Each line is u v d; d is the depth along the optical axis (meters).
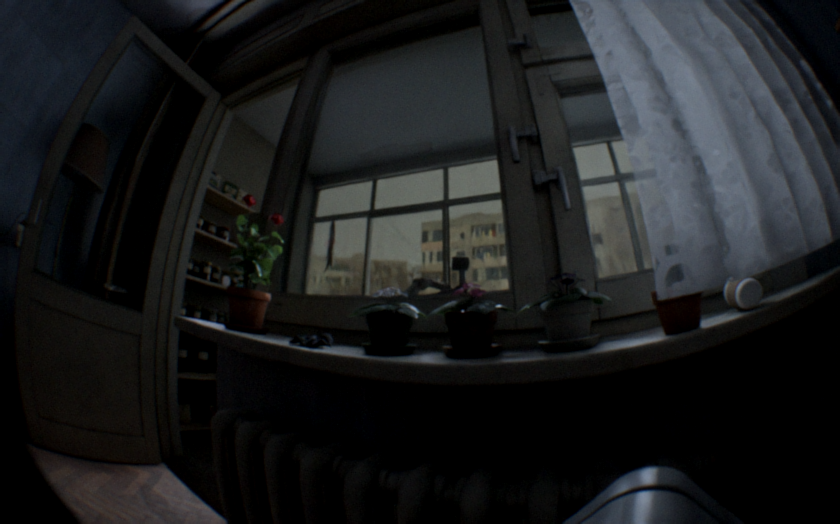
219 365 0.629
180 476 0.562
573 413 0.410
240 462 0.332
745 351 0.342
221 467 0.331
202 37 1.475
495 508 0.270
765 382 0.293
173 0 1.200
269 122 2.390
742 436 0.262
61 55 0.614
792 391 0.248
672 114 0.337
